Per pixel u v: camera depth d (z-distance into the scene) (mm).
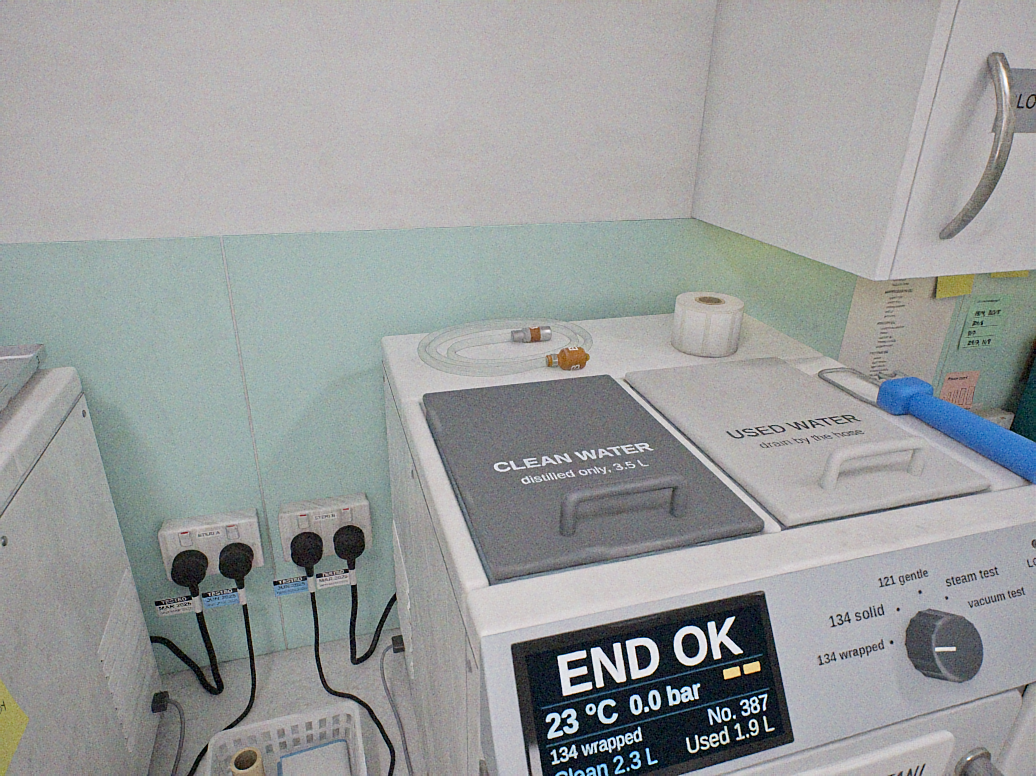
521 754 360
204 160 711
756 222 770
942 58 544
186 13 656
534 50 763
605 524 449
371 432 886
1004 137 552
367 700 909
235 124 706
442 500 482
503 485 490
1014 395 1232
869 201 612
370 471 908
